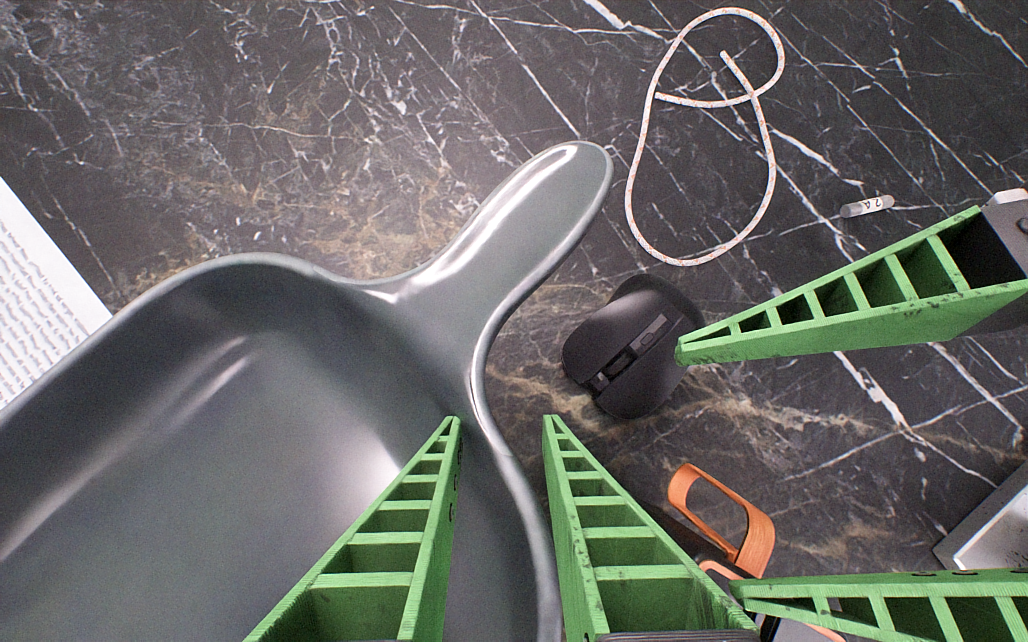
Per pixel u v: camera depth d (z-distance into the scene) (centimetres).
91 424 14.7
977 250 9.4
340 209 31.9
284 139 32.7
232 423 15.6
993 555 28.1
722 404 30.7
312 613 6.1
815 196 34.2
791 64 36.4
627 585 6.1
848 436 30.8
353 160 32.7
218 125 32.6
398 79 34.1
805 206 34.0
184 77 33.2
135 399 15.3
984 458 31.0
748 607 8.1
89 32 33.5
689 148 34.4
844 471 30.3
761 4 37.3
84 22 33.6
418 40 34.9
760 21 36.5
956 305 8.8
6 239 30.1
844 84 36.3
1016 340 32.8
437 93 34.1
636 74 35.4
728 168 34.2
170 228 30.9
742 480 29.8
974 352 32.5
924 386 31.8
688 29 36.0
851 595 7.6
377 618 6.2
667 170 33.9
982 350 32.5
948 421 31.4
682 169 34.0
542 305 31.4
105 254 30.4
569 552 7.1
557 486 8.6
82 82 32.7
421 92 34.0
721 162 34.3
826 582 7.9
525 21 35.7
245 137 32.5
